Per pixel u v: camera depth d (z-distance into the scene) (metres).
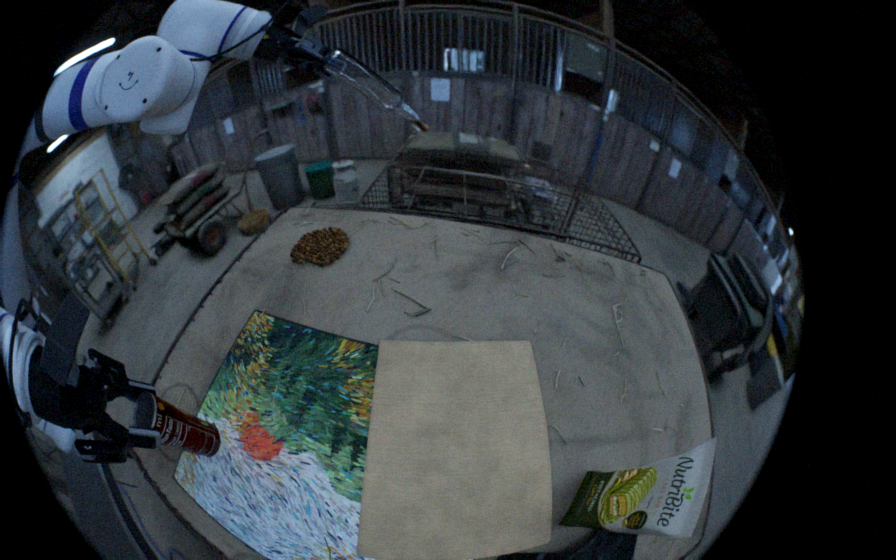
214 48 0.151
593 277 0.379
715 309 0.548
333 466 0.208
